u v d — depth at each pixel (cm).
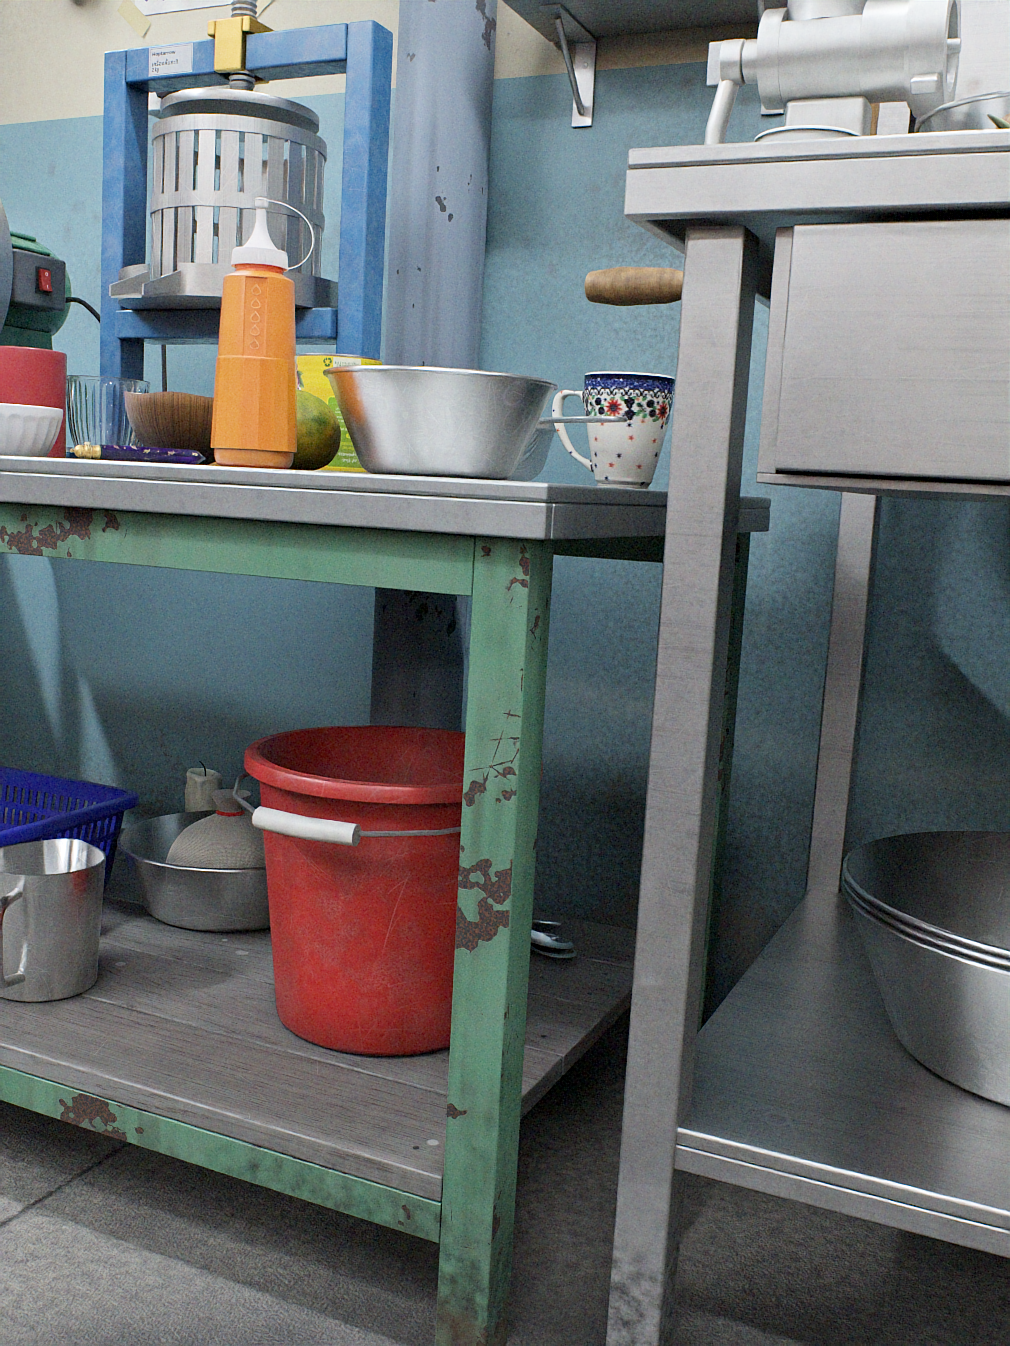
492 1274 89.0
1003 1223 77.6
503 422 93.7
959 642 139.2
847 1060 97.7
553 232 153.2
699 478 79.9
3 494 97.3
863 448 73.9
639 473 125.2
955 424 71.7
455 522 81.7
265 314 94.3
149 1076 102.0
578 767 159.4
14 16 183.3
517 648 82.5
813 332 74.4
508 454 96.0
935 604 139.8
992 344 70.4
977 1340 96.4
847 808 138.5
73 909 114.3
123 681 188.1
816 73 95.4
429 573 84.6
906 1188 79.9
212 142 123.5
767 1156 83.4
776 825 149.8
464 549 83.3
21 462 96.2
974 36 131.6
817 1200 82.3
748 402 145.8
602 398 123.6
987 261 70.1
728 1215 111.9
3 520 99.6
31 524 98.4
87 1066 103.1
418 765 124.9
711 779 83.7
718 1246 107.2
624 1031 149.4
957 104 87.7
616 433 123.7
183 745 184.7
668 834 83.3
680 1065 84.9
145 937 132.3
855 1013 106.9
